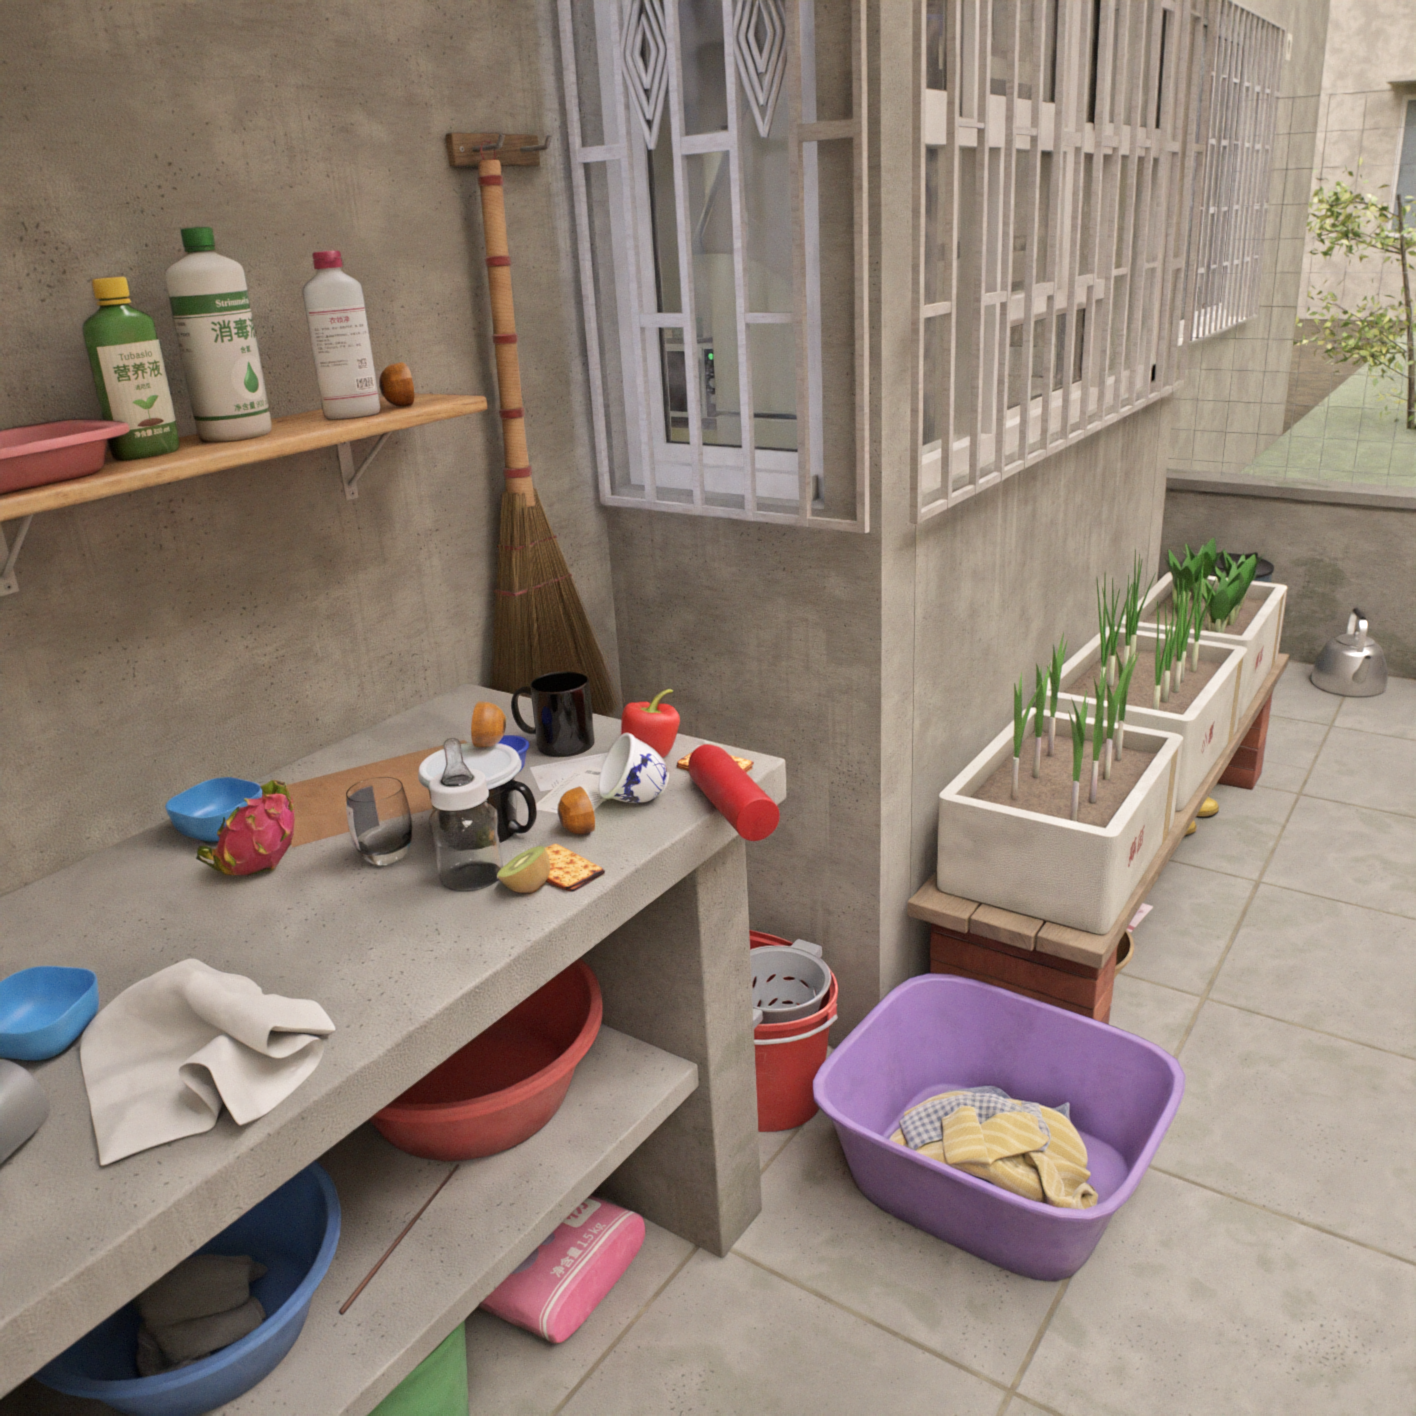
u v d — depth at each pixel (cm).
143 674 141.6
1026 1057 201.0
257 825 129.2
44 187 121.8
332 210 151.3
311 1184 131.6
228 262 128.3
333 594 162.9
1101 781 211.9
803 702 197.4
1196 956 241.2
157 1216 86.7
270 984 113.2
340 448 159.0
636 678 217.9
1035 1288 168.9
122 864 137.1
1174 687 244.8
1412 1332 157.3
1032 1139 180.6
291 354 150.4
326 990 111.8
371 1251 135.8
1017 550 227.2
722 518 193.8
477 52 165.7
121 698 139.8
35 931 124.2
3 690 128.1
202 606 146.6
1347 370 1011.1
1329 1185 182.7
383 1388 121.6
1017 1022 201.0
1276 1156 189.2
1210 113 472.1
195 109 133.6
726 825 144.8
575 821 135.2
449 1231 138.1
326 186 149.9
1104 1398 152.0
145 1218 86.1
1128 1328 161.6
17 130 118.4
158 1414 114.3
